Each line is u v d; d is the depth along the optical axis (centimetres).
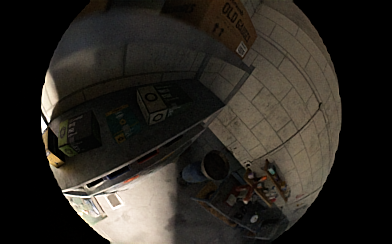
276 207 58.0
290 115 53.7
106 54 19.7
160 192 128.6
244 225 52.3
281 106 59.5
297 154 48.1
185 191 146.9
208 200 94.0
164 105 31.3
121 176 34.8
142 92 30.9
